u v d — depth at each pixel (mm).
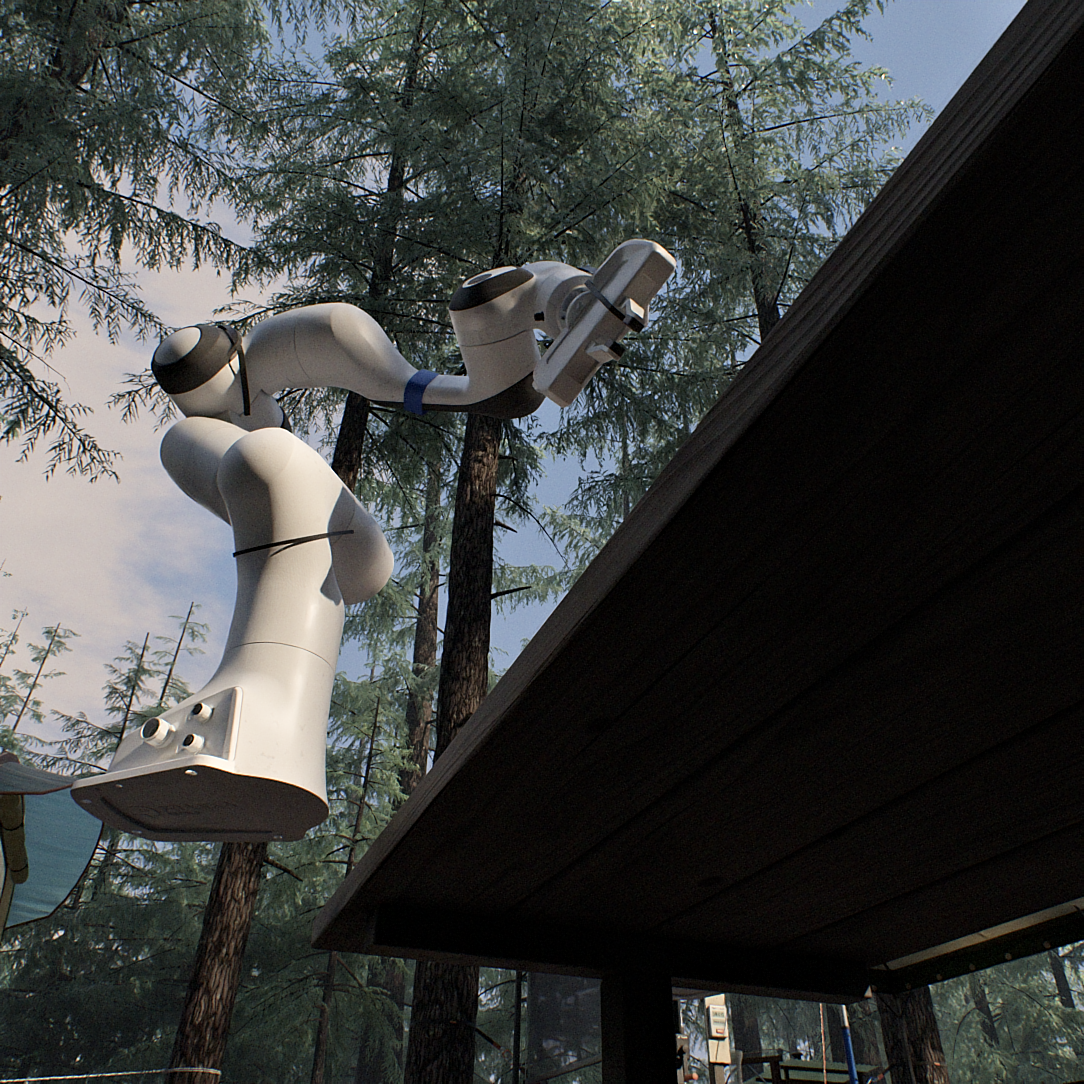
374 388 1217
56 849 4626
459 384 1205
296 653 880
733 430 399
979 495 420
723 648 530
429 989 6087
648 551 458
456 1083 5783
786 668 548
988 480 412
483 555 8157
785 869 841
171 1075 6003
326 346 1191
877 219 334
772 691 571
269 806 836
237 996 13290
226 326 1213
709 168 13000
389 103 9720
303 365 1213
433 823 757
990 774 668
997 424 384
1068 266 322
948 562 461
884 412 379
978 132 291
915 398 372
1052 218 307
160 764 779
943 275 325
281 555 929
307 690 868
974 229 310
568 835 776
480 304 1099
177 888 14724
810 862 825
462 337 1132
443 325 10026
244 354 1218
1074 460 401
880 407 377
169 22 11370
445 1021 5954
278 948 13726
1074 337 347
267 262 11617
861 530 441
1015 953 6069
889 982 6976
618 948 1003
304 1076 14039
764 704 585
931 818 737
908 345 350
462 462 8826
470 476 8618
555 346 1042
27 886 4733
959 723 603
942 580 474
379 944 913
